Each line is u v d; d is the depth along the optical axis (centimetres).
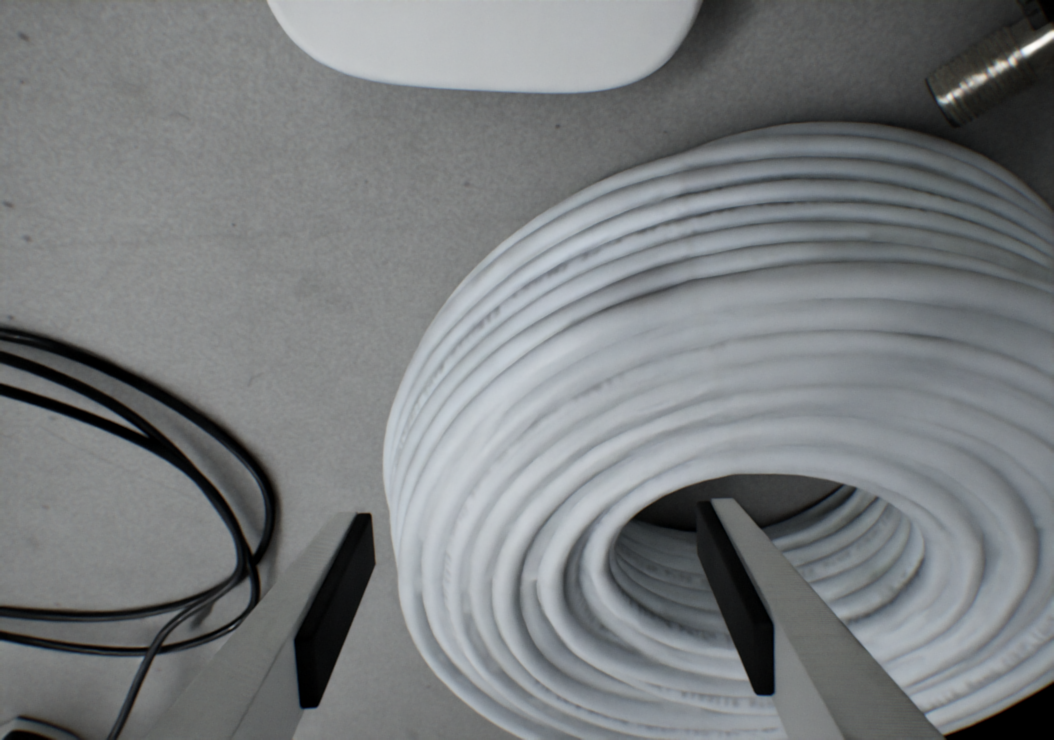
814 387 15.4
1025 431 16.1
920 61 17.4
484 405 16.5
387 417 23.8
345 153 18.7
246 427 24.1
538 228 17.4
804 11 16.8
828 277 14.4
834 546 23.0
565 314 15.9
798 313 14.6
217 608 29.7
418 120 18.2
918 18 16.9
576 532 18.1
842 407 15.5
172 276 20.8
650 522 26.7
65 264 20.7
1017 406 15.6
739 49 17.2
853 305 14.6
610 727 23.3
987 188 17.1
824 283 14.5
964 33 17.1
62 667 31.9
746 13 16.8
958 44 17.2
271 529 26.6
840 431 16.1
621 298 15.5
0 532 27.0
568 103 17.9
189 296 21.2
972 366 15.3
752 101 17.9
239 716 7.7
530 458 16.8
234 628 29.1
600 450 16.5
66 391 23.3
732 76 17.5
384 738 35.5
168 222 19.9
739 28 16.9
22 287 21.1
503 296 17.5
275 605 9.7
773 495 25.8
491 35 15.0
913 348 15.0
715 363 15.2
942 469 16.6
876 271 14.4
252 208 19.6
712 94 17.8
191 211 19.7
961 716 22.3
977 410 15.7
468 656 21.0
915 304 14.6
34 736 33.7
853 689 7.7
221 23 17.0
